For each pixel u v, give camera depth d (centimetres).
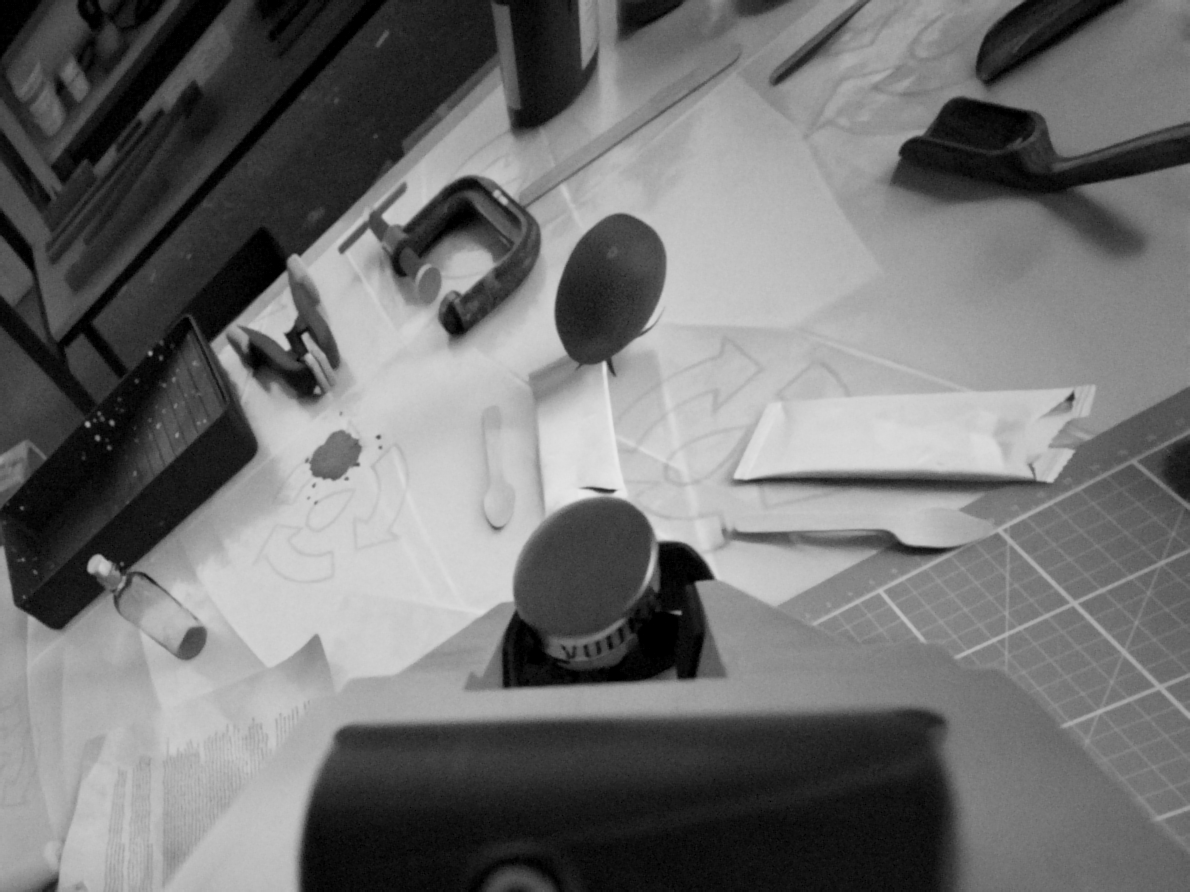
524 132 43.4
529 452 38.1
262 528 48.1
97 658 54.9
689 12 38.9
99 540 51.5
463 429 40.8
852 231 31.6
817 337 31.4
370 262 48.3
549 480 36.3
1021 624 25.1
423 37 161.4
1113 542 24.3
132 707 51.3
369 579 42.1
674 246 36.2
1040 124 27.4
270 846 6.9
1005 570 25.7
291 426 48.9
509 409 39.4
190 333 51.4
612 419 35.9
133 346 199.1
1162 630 23.2
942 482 27.7
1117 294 26.1
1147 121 26.7
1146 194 26.3
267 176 182.4
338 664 41.9
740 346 33.2
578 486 35.4
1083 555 24.7
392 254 44.5
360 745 5.3
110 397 54.5
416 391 43.4
